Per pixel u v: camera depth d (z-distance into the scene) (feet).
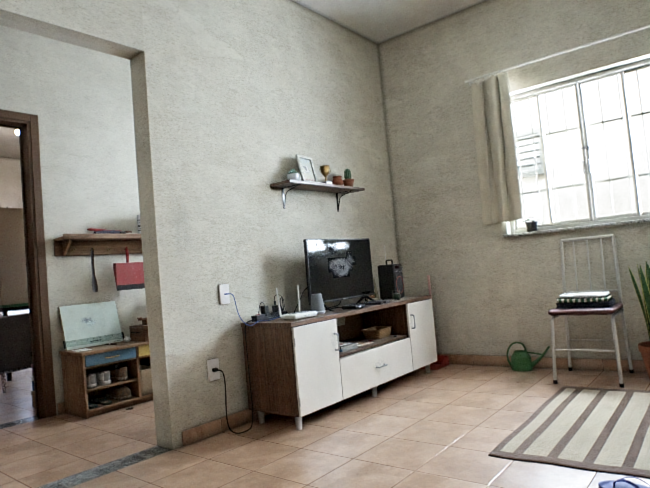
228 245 10.230
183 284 9.329
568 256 12.176
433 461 7.321
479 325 13.602
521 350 12.649
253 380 9.912
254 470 7.575
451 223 14.052
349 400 11.158
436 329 14.395
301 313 9.837
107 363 11.945
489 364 13.416
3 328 13.174
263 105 11.379
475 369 13.108
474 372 12.776
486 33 13.318
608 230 11.622
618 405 8.970
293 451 8.253
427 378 12.594
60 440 9.898
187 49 9.902
